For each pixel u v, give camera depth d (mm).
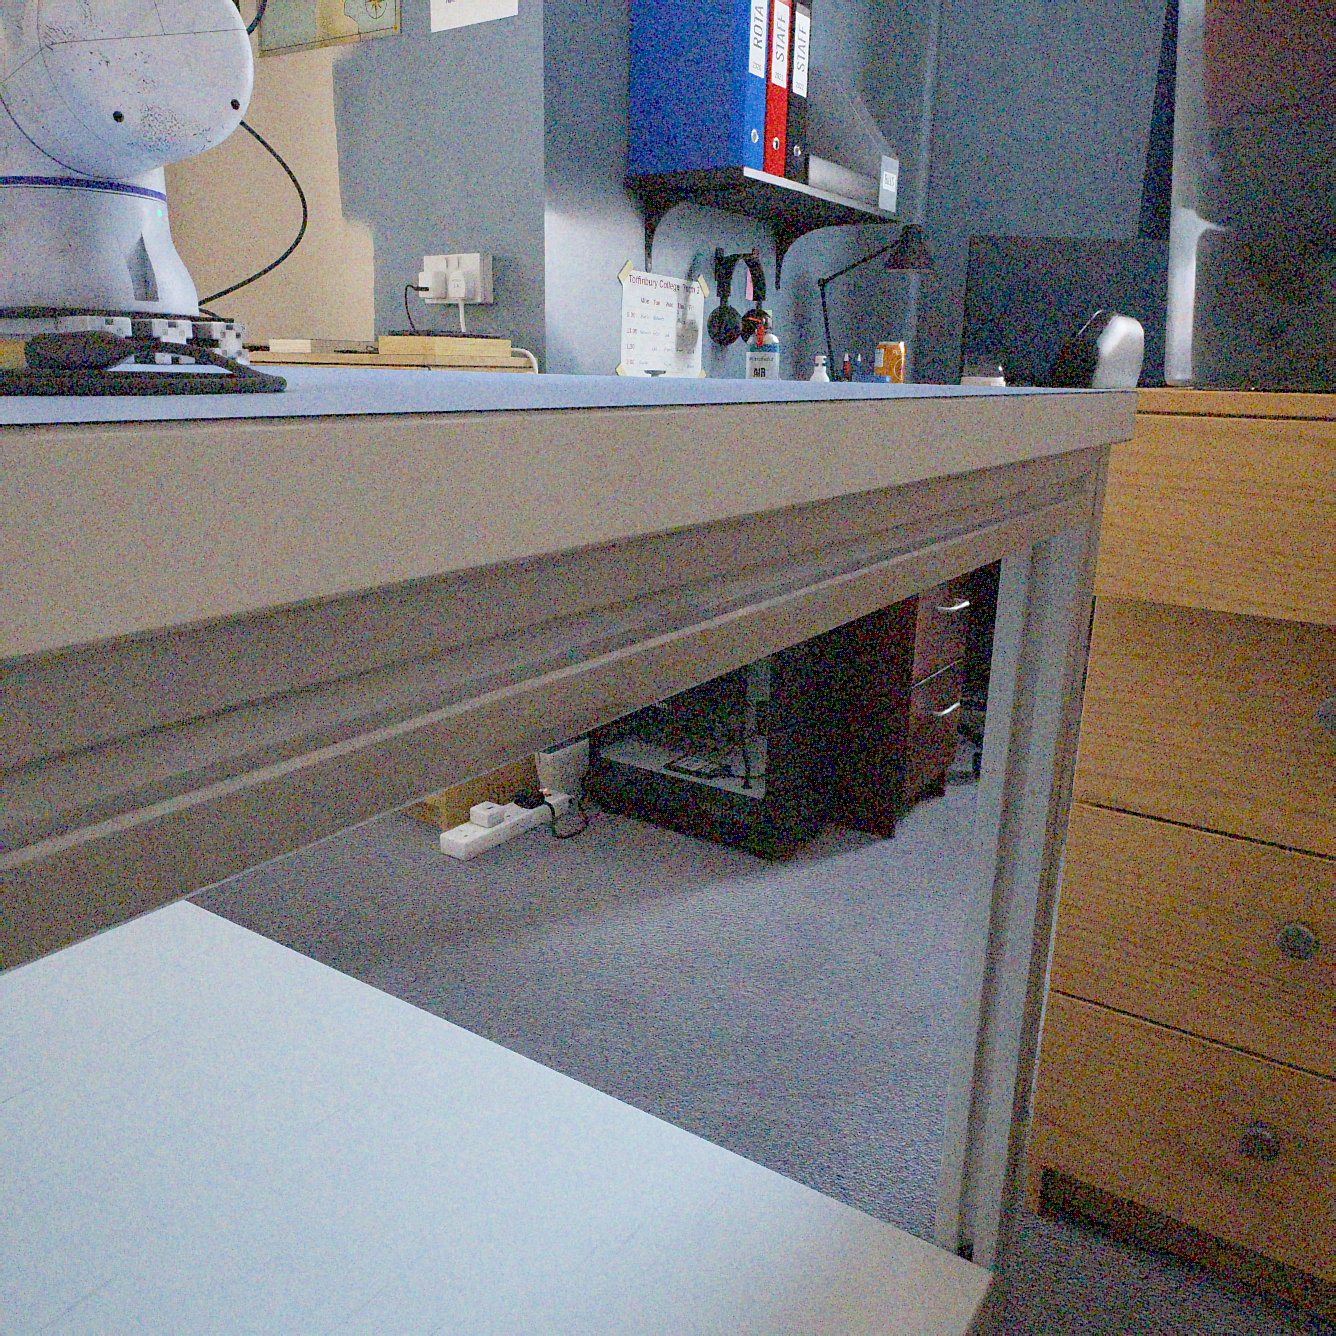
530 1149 892
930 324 3378
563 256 2011
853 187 2341
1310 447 829
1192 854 972
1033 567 672
